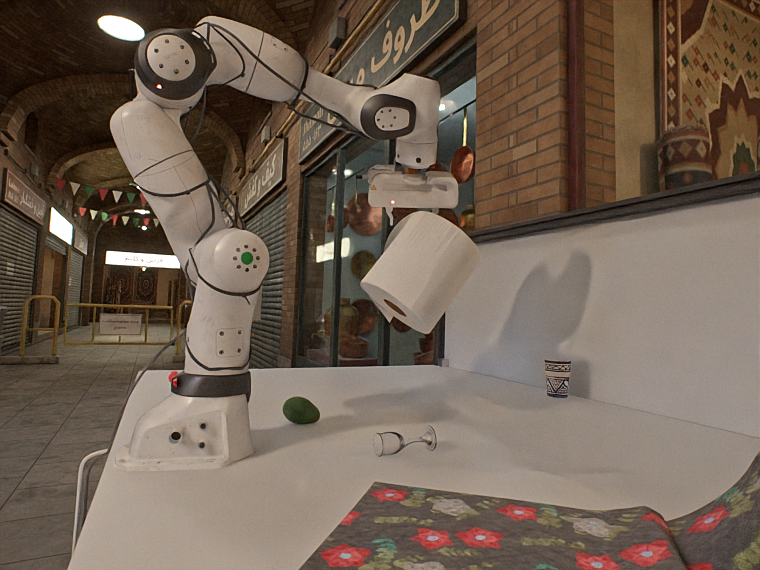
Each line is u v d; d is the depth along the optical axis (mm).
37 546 1871
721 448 943
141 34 4587
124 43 6939
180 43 706
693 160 1754
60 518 2111
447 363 2171
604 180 1794
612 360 1385
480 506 620
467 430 1031
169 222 790
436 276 964
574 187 1681
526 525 567
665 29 1972
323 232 4929
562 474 764
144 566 460
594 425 1107
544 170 1765
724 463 846
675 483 736
